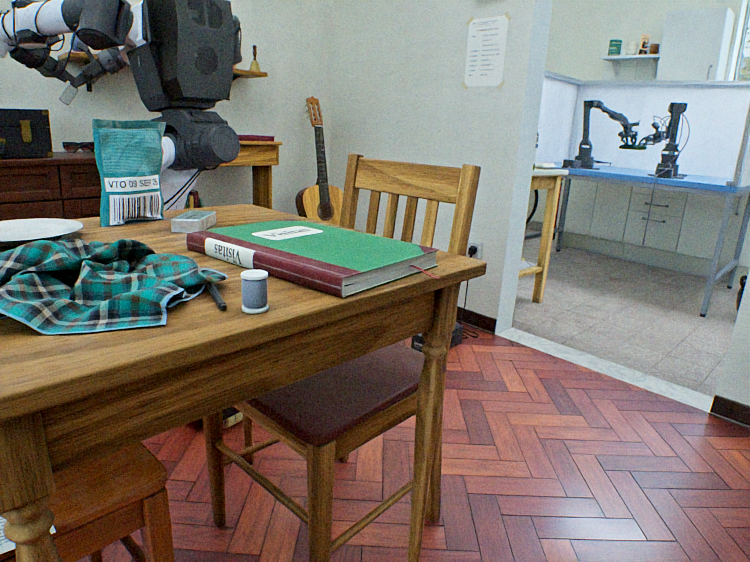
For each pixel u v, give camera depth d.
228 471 1.397
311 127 3.014
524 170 2.294
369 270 0.640
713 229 3.621
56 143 2.113
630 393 1.941
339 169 3.114
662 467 1.493
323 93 3.013
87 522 0.629
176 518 1.213
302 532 1.196
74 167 1.807
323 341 0.655
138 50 1.429
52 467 0.440
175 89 1.425
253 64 2.484
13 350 0.430
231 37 1.489
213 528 1.191
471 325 2.553
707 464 1.511
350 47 2.866
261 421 0.955
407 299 0.764
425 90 2.532
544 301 3.005
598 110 3.957
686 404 1.871
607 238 4.213
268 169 2.611
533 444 1.591
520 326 2.590
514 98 2.187
